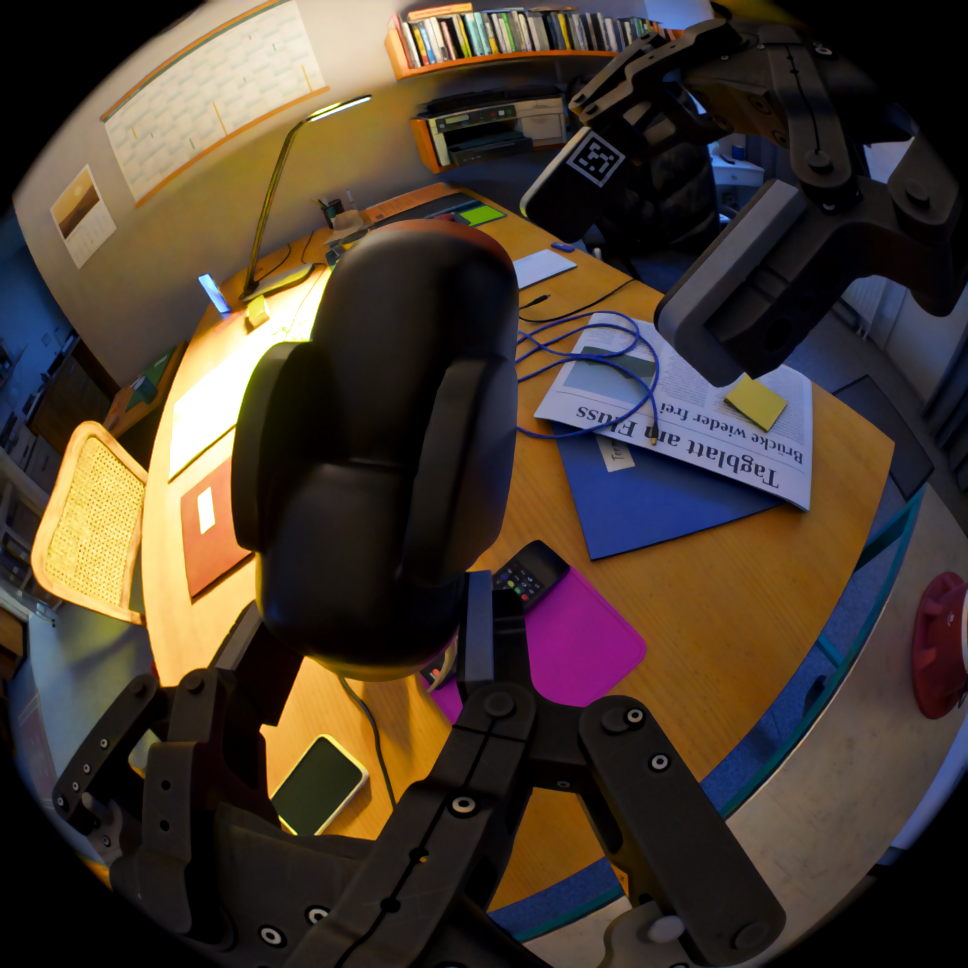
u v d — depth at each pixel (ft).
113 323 3.759
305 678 1.388
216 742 0.172
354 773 1.133
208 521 1.895
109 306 3.518
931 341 3.131
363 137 3.421
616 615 1.326
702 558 1.365
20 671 4.135
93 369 8.248
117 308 3.631
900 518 1.293
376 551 0.227
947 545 0.903
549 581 1.369
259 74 2.077
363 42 2.223
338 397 0.265
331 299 0.276
